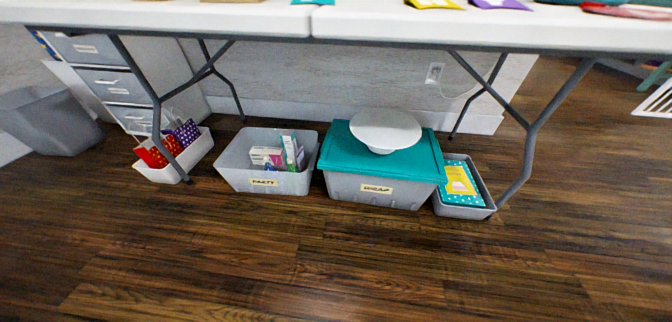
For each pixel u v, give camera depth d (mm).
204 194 952
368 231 824
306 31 402
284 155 1052
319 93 1318
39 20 453
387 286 678
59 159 1116
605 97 1813
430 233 821
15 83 1097
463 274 709
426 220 865
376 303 642
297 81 1281
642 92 1907
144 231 811
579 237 817
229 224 839
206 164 1103
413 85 1205
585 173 1090
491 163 1140
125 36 930
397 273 708
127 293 653
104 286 667
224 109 1485
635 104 1717
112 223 835
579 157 1189
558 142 1297
